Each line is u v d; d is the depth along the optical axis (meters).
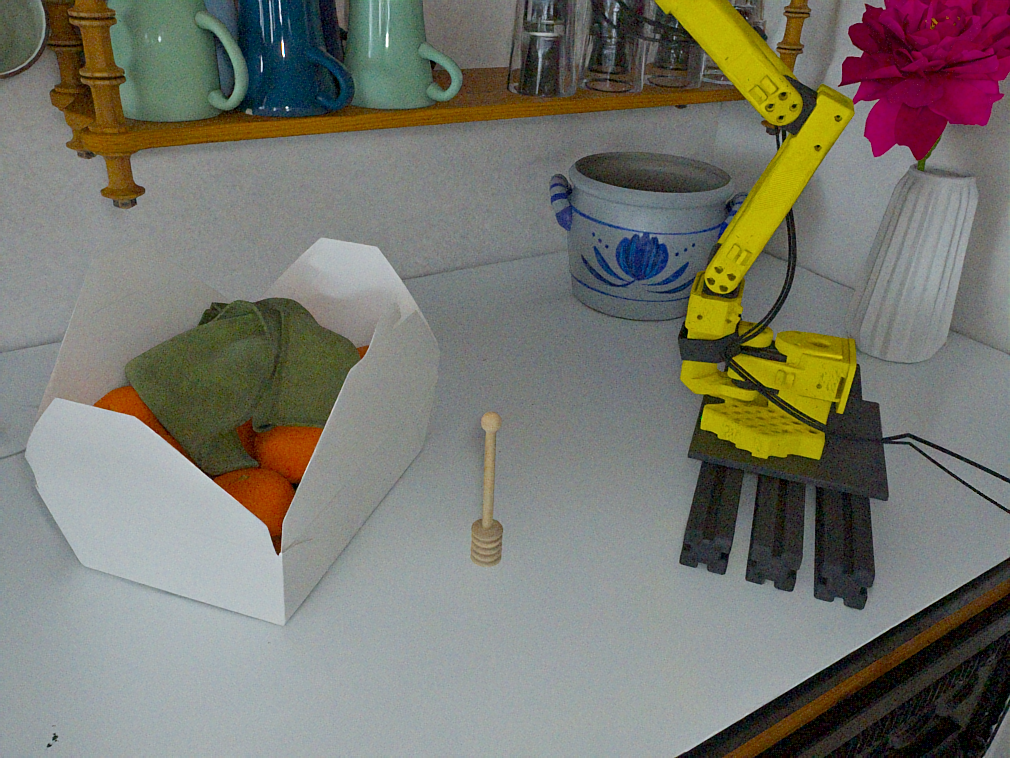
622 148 1.055
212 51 0.608
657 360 0.808
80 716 0.425
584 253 0.872
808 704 0.504
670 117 1.076
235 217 0.826
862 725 0.543
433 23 0.849
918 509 0.618
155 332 0.560
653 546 0.565
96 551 0.501
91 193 0.745
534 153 0.986
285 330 0.511
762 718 0.452
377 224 0.915
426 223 0.948
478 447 0.659
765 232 0.552
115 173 0.584
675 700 0.453
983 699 0.707
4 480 0.591
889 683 0.549
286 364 0.505
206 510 0.435
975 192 0.767
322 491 0.470
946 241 0.768
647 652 0.482
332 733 0.424
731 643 0.492
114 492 0.457
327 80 0.651
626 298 0.868
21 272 0.743
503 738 0.426
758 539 0.529
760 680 0.468
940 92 0.691
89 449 0.430
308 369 0.515
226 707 0.434
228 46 0.594
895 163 0.931
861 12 0.924
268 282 0.875
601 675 0.466
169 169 0.772
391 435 0.560
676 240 0.828
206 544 0.458
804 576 0.547
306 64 0.632
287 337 0.510
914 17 0.709
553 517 0.587
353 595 0.510
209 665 0.457
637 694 0.455
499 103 0.728
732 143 1.117
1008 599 0.626
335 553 0.529
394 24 0.661
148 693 0.439
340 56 0.736
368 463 0.533
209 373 0.505
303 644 0.474
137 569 0.498
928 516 0.611
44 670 0.449
